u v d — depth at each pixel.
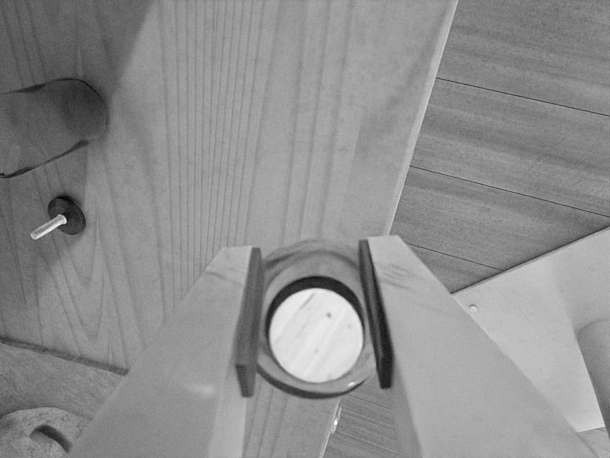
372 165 0.240
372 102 0.225
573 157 0.893
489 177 0.958
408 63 0.212
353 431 1.464
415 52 0.209
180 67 0.245
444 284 1.111
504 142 0.916
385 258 0.088
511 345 1.124
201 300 0.081
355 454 1.516
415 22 0.203
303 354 0.075
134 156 0.282
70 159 0.298
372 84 0.221
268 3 0.217
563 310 1.039
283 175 0.258
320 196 0.258
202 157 0.268
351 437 1.481
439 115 0.928
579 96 0.841
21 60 0.273
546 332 1.079
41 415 0.425
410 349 0.066
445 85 0.898
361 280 0.096
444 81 0.895
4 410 0.460
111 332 0.373
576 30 0.795
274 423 0.368
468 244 1.043
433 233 1.056
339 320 0.075
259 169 0.261
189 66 0.244
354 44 0.214
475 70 0.870
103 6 0.242
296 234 0.275
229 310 0.078
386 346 0.072
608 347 0.953
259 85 0.237
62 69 0.267
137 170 0.287
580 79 0.828
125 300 0.349
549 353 1.103
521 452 0.051
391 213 0.251
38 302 0.383
